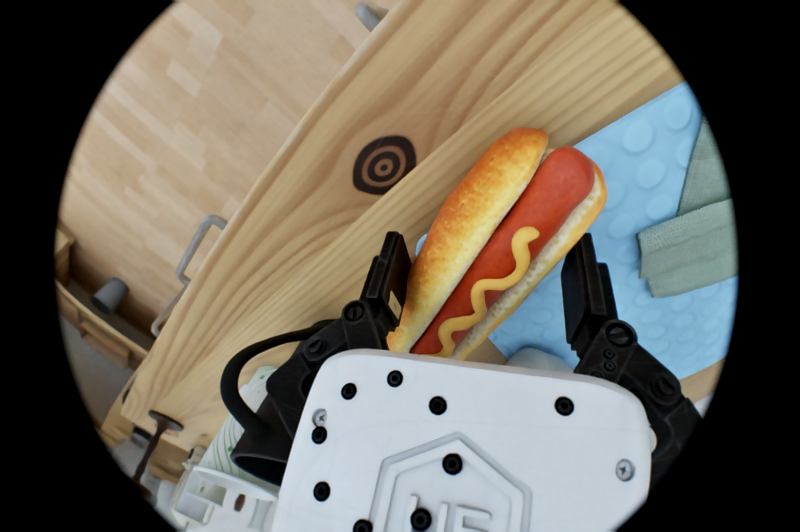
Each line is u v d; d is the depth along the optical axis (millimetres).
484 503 64
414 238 176
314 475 77
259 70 888
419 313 147
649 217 141
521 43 108
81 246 1592
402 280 149
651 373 87
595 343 93
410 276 153
